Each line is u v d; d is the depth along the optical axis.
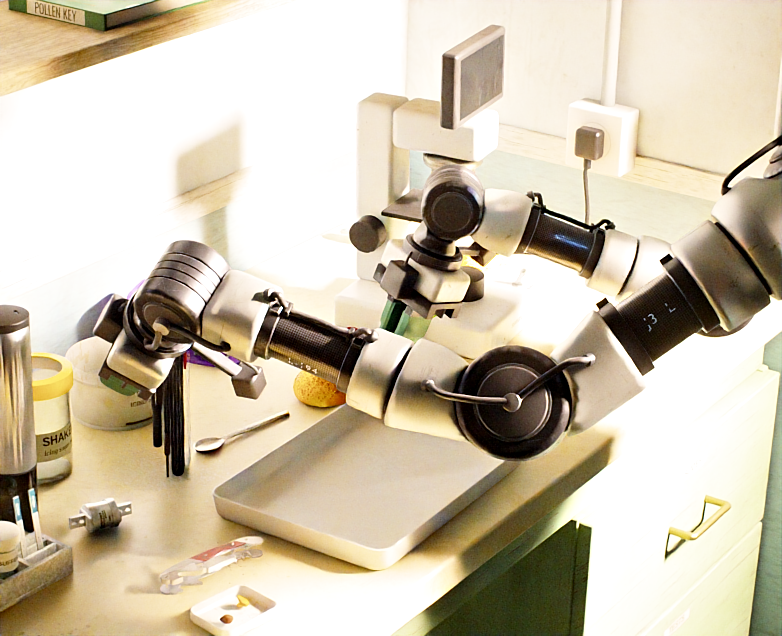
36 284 2.237
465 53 2.222
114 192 2.323
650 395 2.263
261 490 2.020
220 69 2.436
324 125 2.657
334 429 2.140
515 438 1.661
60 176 2.235
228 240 2.538
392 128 2.330
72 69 1.908
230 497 1.992
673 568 2.445
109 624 1.781
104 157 2.292
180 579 1.830
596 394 1.661
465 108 2.251
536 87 2.683
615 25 2.560
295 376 2.282
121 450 2.098
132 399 2.127
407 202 2.364
